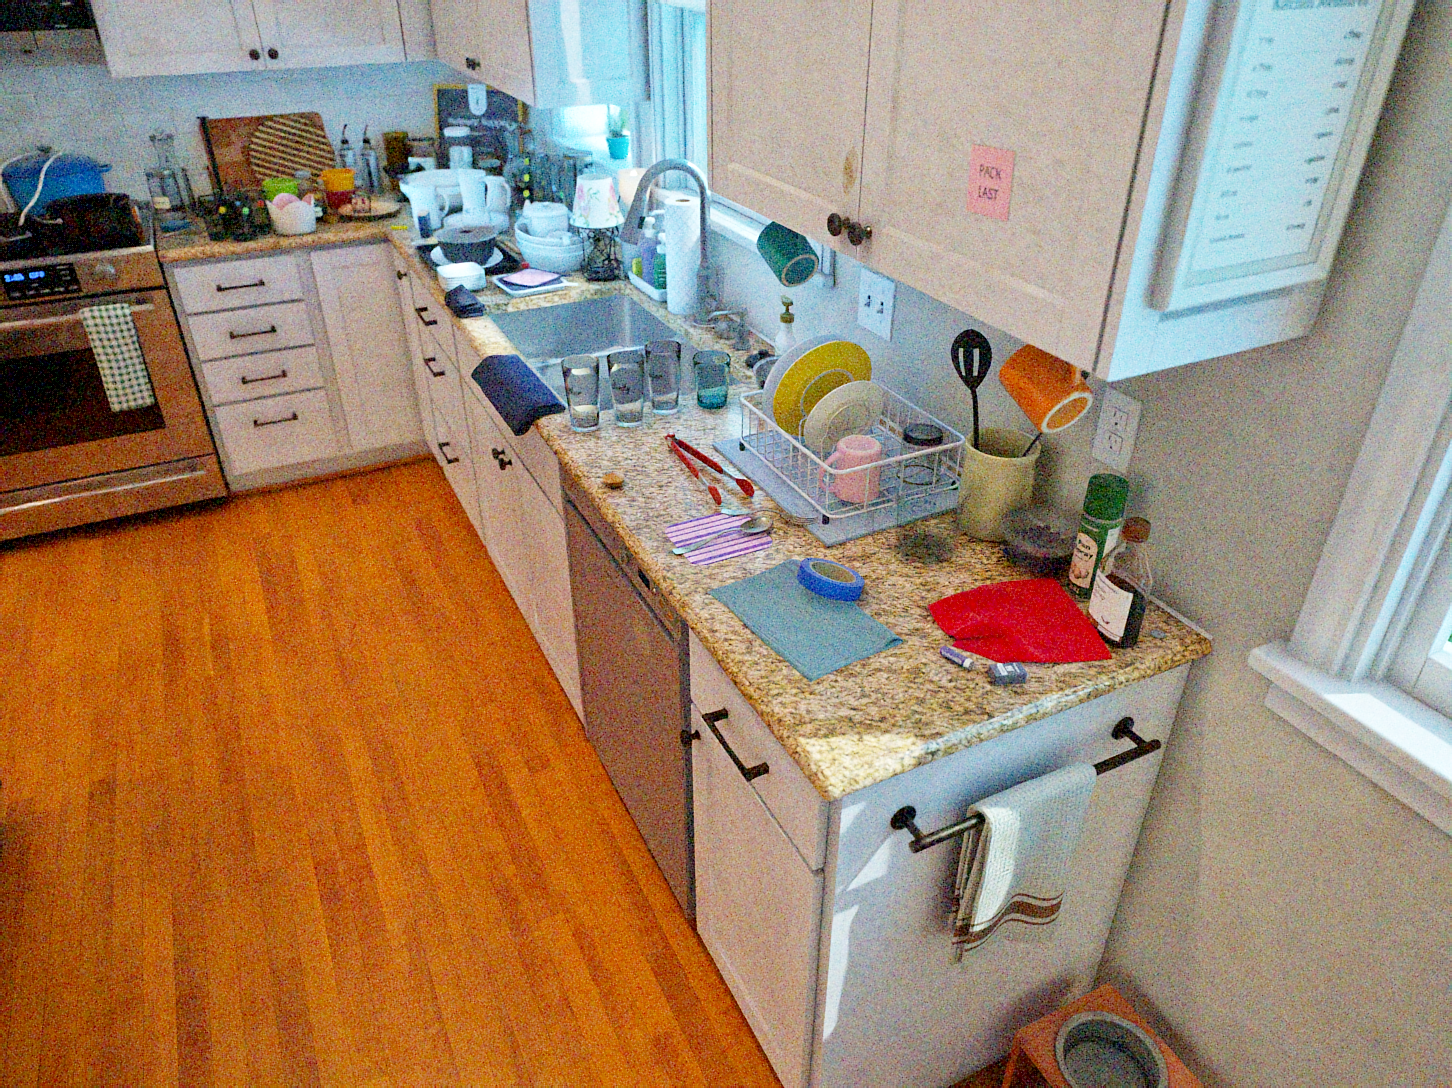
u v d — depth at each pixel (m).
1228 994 1.592
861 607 1.519
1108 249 1.041
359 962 2.044
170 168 3.391
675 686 1.704
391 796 2.429
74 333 3.103
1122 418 1.498
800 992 1.512
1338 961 1.388
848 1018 1.538
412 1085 1.829
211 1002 1.969
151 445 3.356
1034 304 1.157
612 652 2.031
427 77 3.795
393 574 3.248
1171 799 1.603
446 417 3.229
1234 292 1.077
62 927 2.115
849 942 1.435
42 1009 1.957
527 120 3.811
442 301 2.742
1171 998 1.715
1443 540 1.169
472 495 3.134
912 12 1.236
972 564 1.620
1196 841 1.576
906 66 1.270
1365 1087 1.398
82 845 2.302
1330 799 1.338
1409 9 0.992
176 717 2.669
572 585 2.194
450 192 3.430
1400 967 1.303
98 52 3.326
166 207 3.396
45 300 3.048
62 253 3.036
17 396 3.344
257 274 3.286
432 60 3.776
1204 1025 1.658
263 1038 1.906
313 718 2.666
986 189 1.190
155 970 2.029
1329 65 0.995
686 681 1.678
